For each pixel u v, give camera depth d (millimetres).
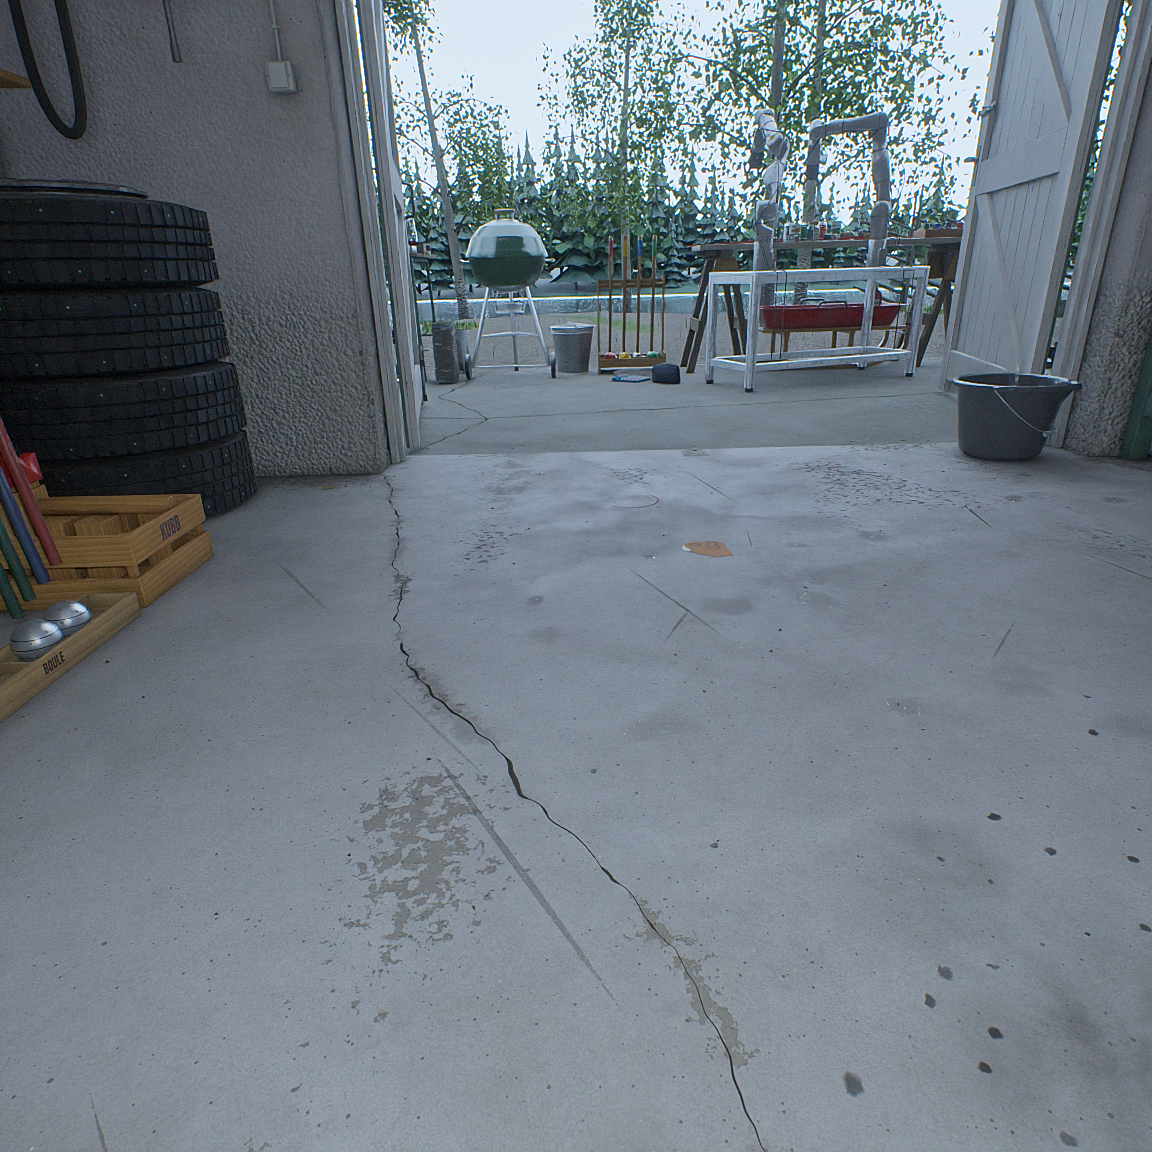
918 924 742
